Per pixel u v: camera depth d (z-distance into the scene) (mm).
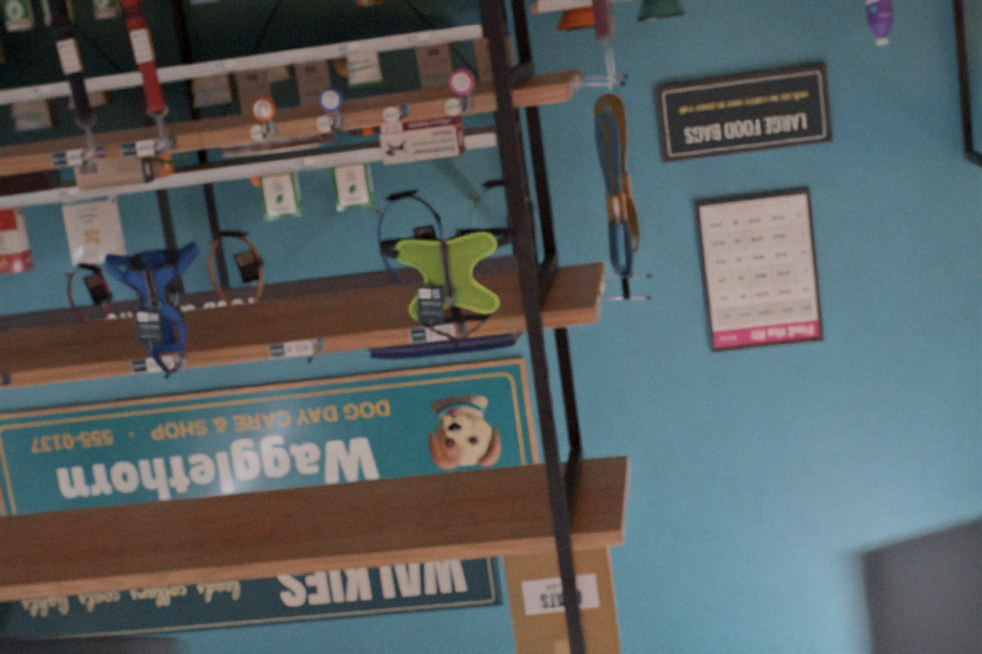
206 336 2705
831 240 4440
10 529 3054
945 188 4371
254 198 4614
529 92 2427
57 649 132
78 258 4329
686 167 4444
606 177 2562
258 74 2956
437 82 2922
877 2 4126
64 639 134
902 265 4431
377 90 4502
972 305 4432
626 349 4579
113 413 4805
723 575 4693
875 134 4362
